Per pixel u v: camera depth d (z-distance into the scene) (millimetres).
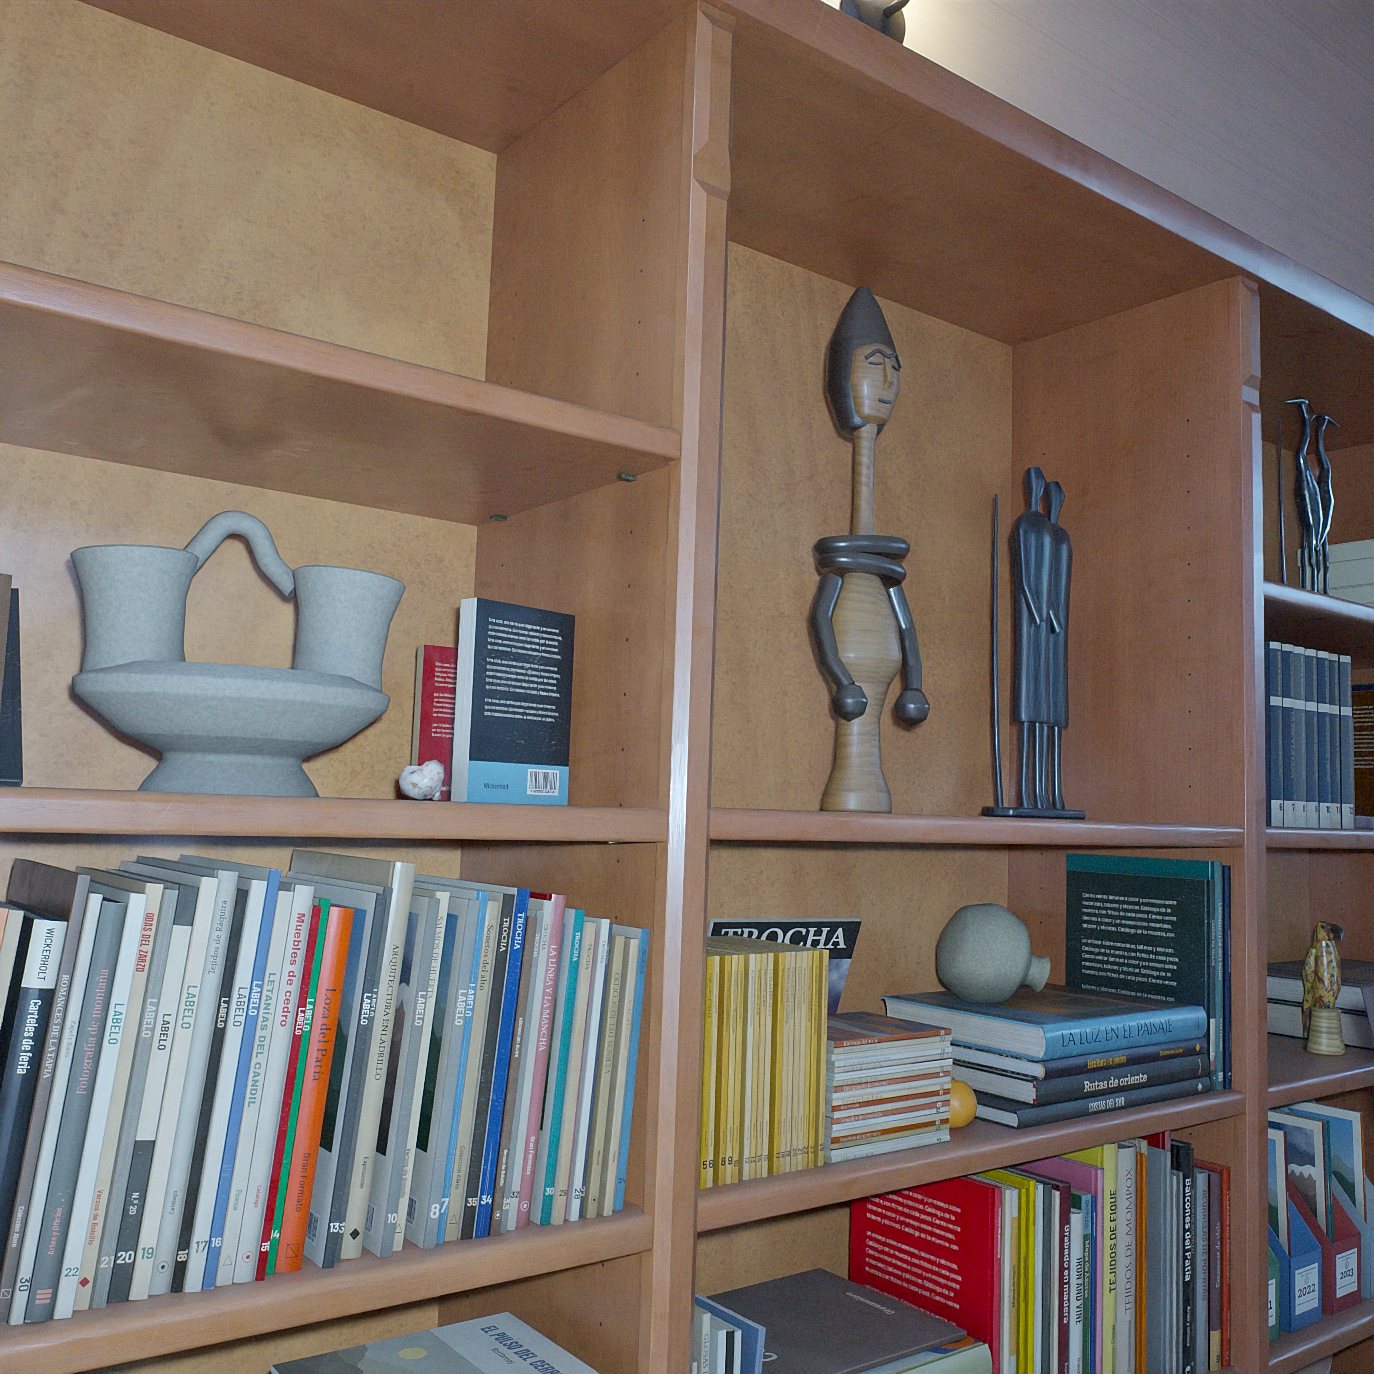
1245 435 1709
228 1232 890
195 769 958
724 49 1184
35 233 1184
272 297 1317
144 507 1229
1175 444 1793
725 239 1172
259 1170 904
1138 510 1831
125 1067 860
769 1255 1635
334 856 1083
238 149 1304
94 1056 842
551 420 1059
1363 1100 2380
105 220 1222
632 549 1196
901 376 1879
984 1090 1476
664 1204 1074
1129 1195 1505
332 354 948
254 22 1245
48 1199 822
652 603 1163
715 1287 1581
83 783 1182
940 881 1866
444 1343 1128
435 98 1372
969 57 2031
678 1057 1086
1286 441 2487
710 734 1131
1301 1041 2022
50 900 897
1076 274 1760
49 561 1175
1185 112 2407
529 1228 1032
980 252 1703
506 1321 1181
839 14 1263
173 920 884
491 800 1057
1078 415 1927
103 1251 843
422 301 1419
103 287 855
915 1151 1286
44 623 1170
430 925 991
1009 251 1696
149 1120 868
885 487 1845
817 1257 1683
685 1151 1085
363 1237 957
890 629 1434
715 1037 1155
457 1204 1000
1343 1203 1895
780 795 1691
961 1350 1333
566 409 1069
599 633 1228
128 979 856
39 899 924
